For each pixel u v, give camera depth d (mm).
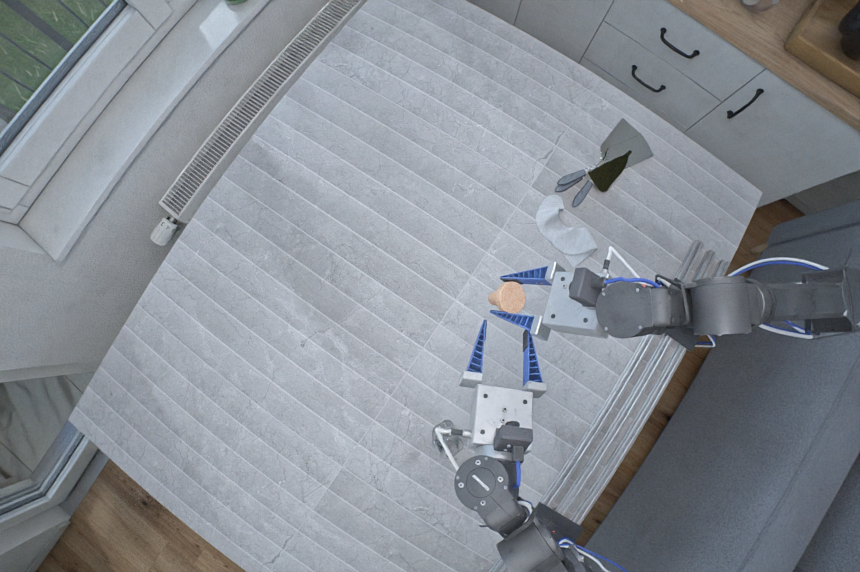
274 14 983
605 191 882
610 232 892
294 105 932
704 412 1289
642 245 889
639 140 905
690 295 393
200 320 876
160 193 1044
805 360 1022
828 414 884
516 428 413
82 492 1583
